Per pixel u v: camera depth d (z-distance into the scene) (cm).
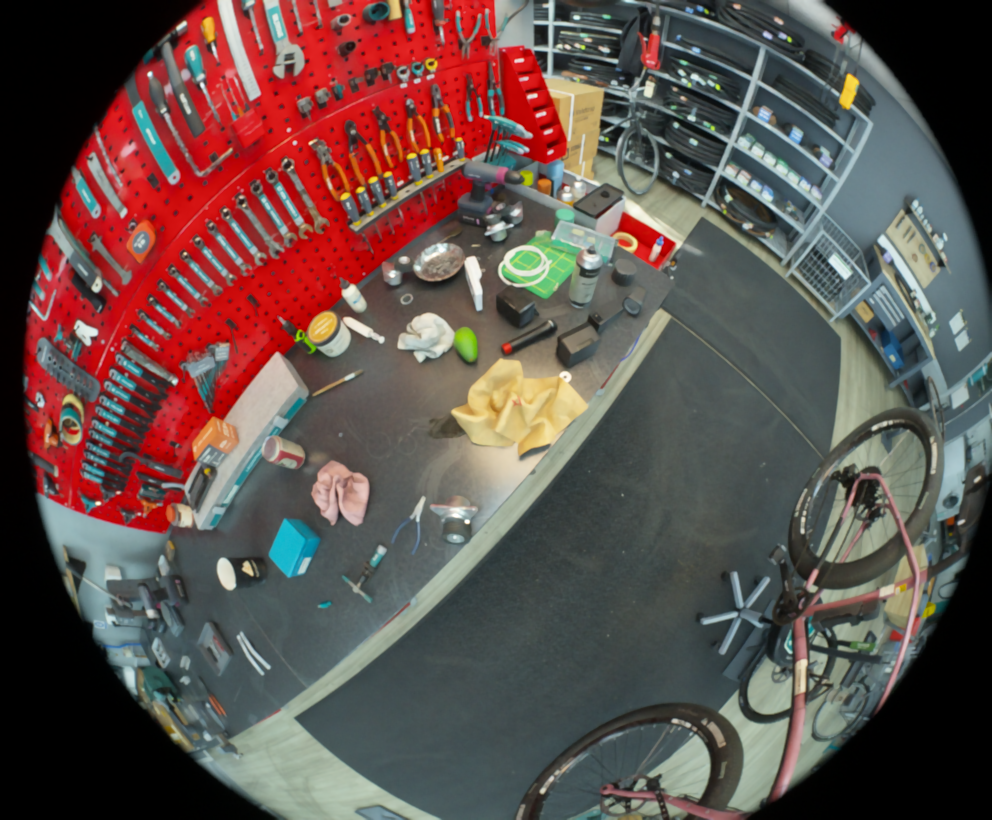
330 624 47.5
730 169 187.2
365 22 26.1
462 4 33.7
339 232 66.5
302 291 68.2
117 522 25.9
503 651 112.1
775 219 196.5
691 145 187.1
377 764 67.0
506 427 59.1
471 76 56.2
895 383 135.8
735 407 157.3
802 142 109.4
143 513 38.4
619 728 48.3
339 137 47.3
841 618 23.4
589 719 90.3
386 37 32.9
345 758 64.5
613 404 161.8
